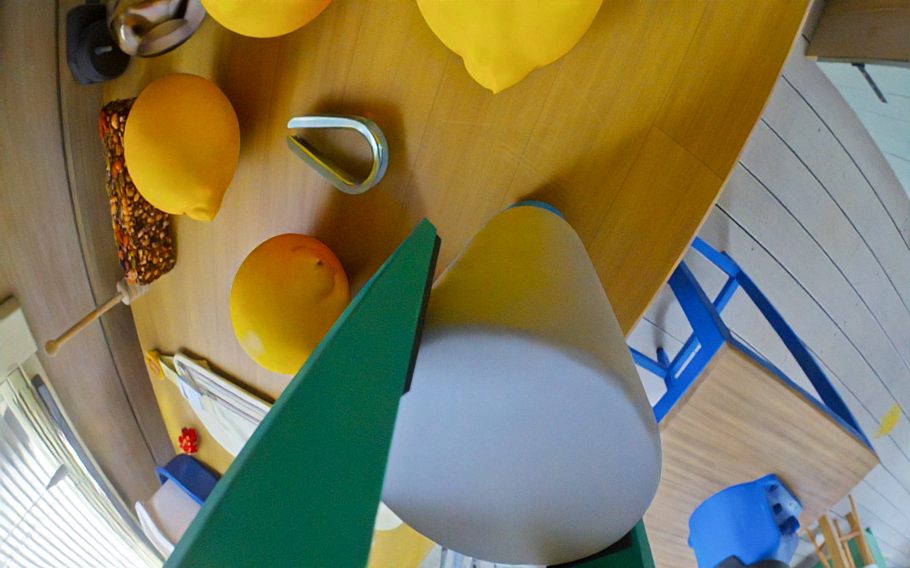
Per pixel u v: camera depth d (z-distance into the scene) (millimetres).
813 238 778
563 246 82
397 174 155
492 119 134
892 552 1201
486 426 53
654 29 101
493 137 137
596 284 74
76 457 272
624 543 61
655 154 122
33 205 189
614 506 54
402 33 126
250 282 135
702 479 384
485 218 154
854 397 917
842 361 885
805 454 321
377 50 132
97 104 223
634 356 1006
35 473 211
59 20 148
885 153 518
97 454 350
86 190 248
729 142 109
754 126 103
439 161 148
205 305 241
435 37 124
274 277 135
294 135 159
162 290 253
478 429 54
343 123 139
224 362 267
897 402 836
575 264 75
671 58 104
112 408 369
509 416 51
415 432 59
